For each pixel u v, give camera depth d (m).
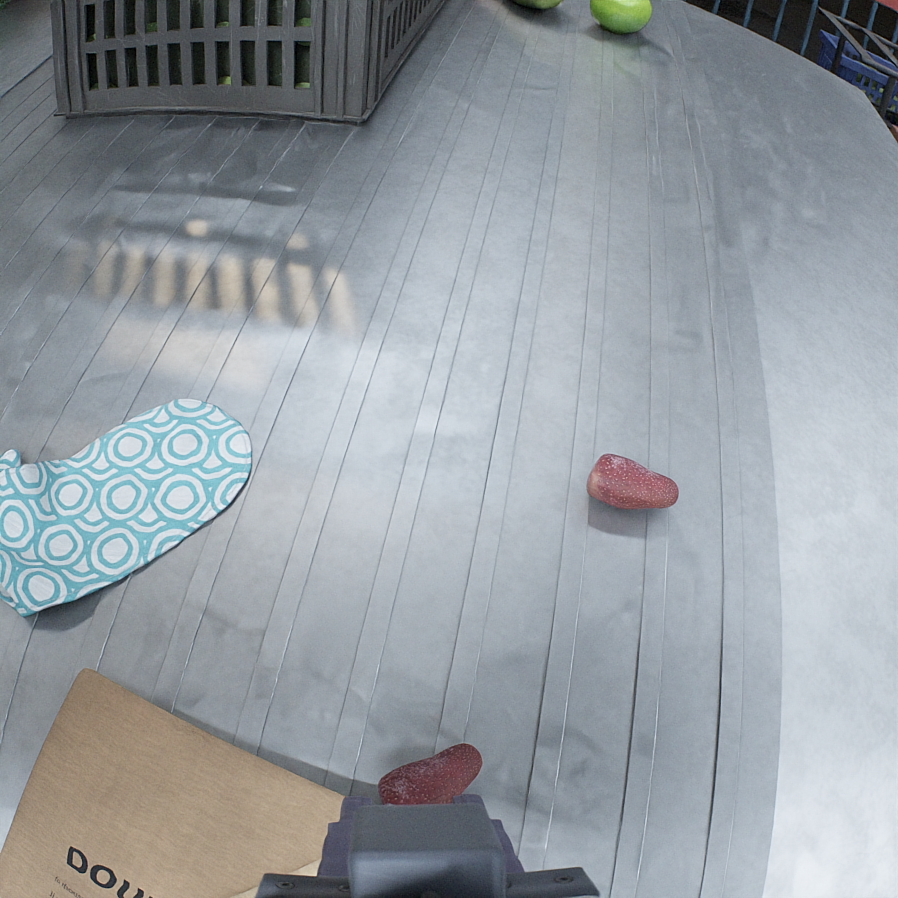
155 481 0.393
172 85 0.594
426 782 0.297
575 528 0.406
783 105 0.818
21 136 0.615
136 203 0.539
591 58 0.772
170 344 0.456
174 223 0.526
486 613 0.373
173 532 0.377
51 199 0.541
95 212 0.533
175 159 0.579
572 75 0.735
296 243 0.522
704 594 0.390
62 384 0.428
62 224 0.523
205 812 0.292
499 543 0.397
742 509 0.425
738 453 0.449
